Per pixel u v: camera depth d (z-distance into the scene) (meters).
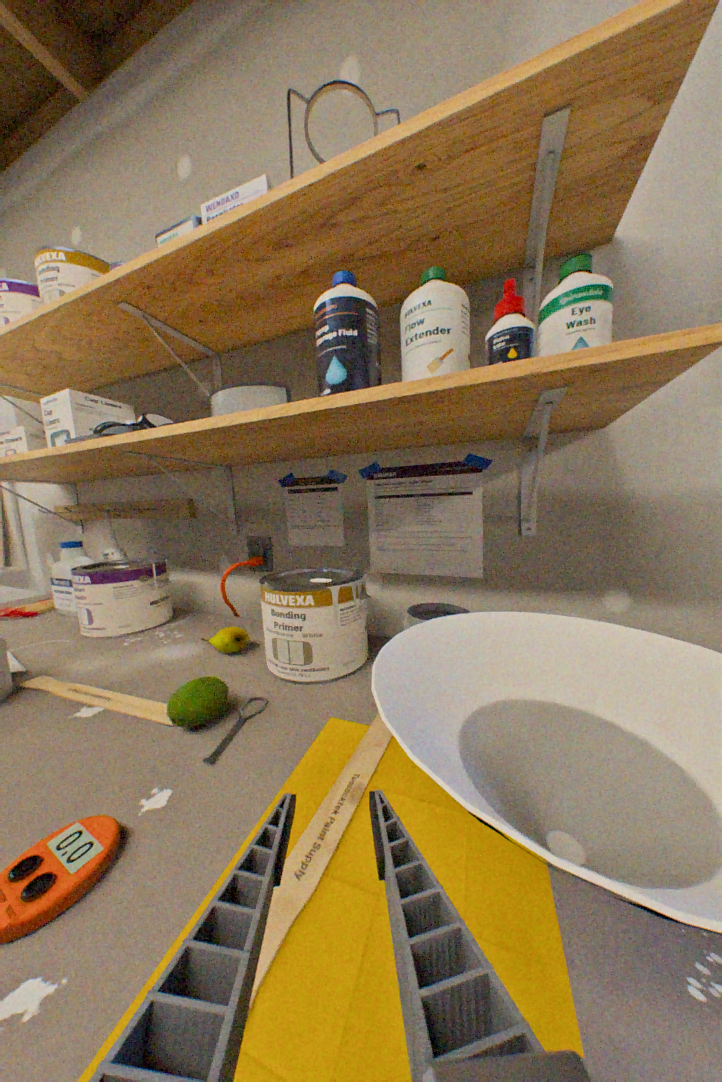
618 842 0.115
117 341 0.653
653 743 0.127
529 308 0.483
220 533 0.788
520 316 0.302
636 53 0.255
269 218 0.390
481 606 0.570
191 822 0.252
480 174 0.345
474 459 0.542
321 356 0.394
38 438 0.716
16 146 0.955
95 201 0.805
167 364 0.759
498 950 0.174
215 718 0.379
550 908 0.191
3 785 0.292
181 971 0.066
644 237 0.427
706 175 0.398
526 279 0.480
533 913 0.189
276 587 0.441
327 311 0.379
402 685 0.131
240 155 0.637
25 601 0.944
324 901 0.198
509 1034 0.054
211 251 0.436
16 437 0.710
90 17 0.736
